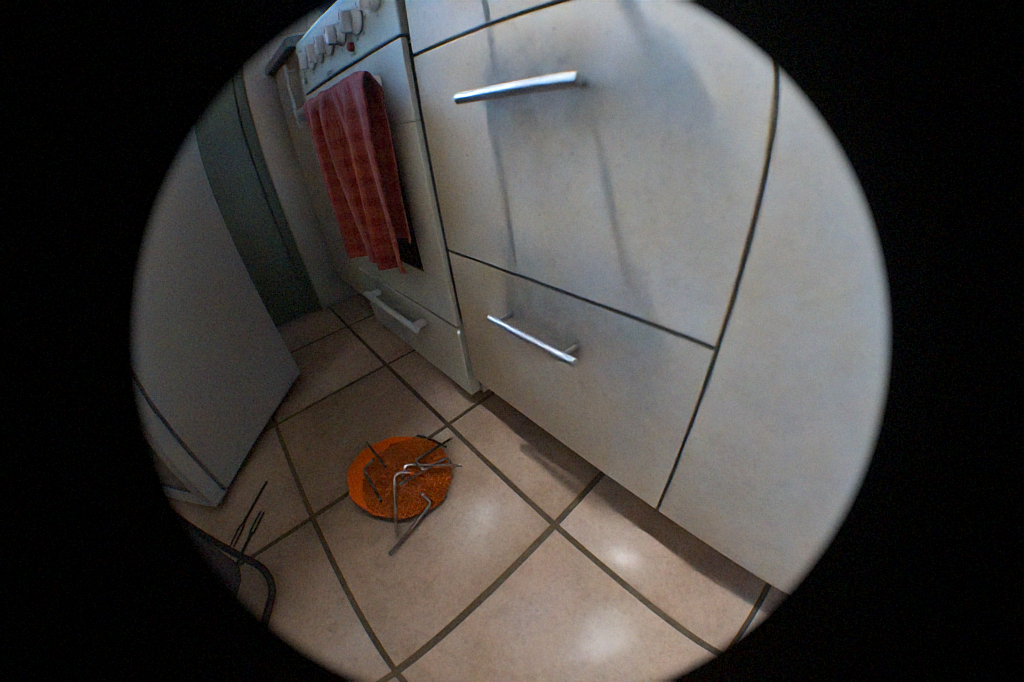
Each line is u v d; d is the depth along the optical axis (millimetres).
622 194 299
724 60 190
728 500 361
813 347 232
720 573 466
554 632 432
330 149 571
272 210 1085
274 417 845
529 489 630
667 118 239
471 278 565
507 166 388
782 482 297
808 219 200
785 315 239
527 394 603
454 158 453
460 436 753
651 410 394
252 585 487
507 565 519
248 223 1052
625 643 408
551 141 327
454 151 446
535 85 268
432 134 464
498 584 497
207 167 896
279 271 1184
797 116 175
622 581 482
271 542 563
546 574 502
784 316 240
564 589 481
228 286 712
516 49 302
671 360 341
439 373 940
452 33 347
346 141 561
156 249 511
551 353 428
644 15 209
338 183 668
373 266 906
